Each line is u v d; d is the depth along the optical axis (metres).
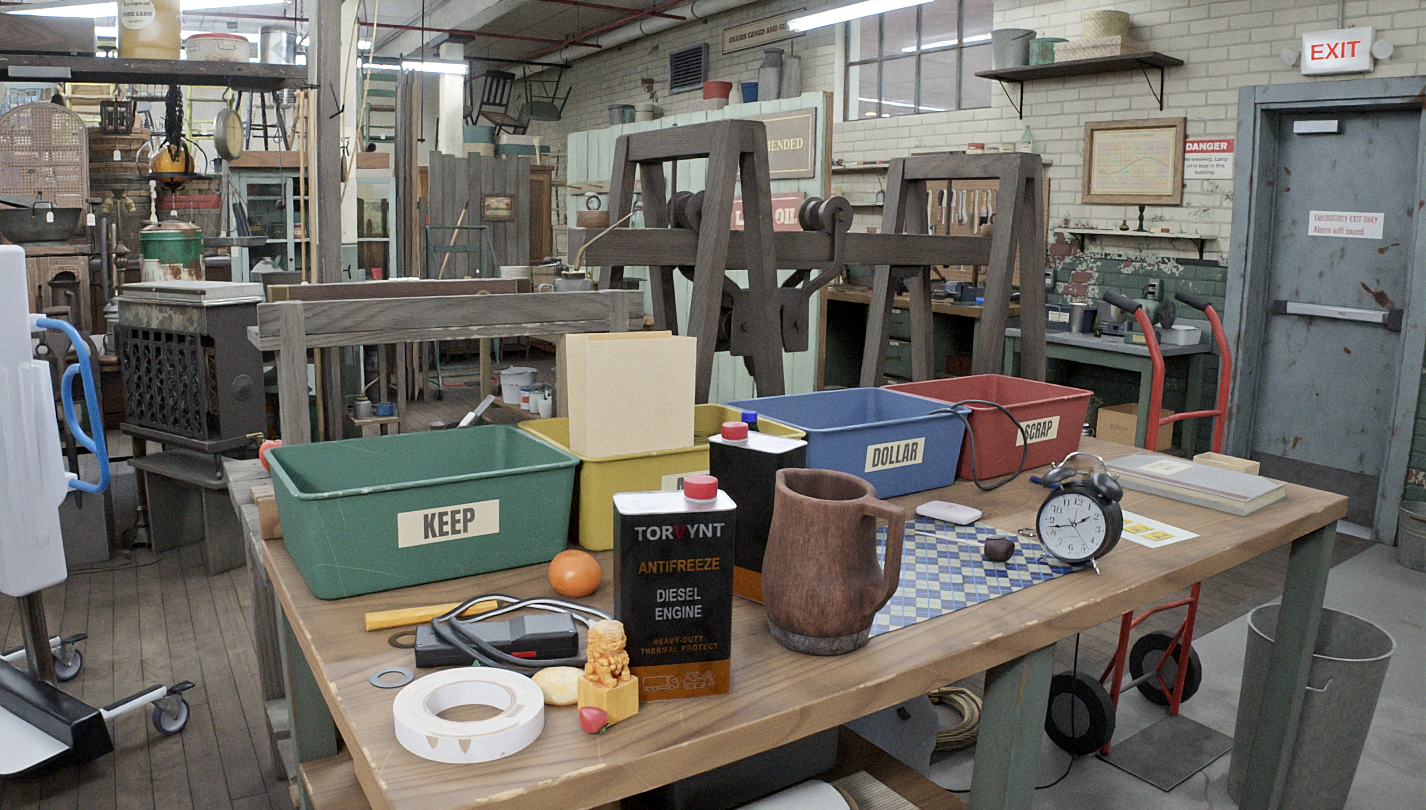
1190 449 4.575
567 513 1.233
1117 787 2.100
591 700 0.831
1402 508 3.510
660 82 8.818
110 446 5.192
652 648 0.862
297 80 4.810
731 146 1.964
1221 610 3.142
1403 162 3.777
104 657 2.610
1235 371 4.394
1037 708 1.109
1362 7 3.679
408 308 1.457
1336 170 4.042
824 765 1.324
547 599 1.079
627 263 2.166
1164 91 4.577
